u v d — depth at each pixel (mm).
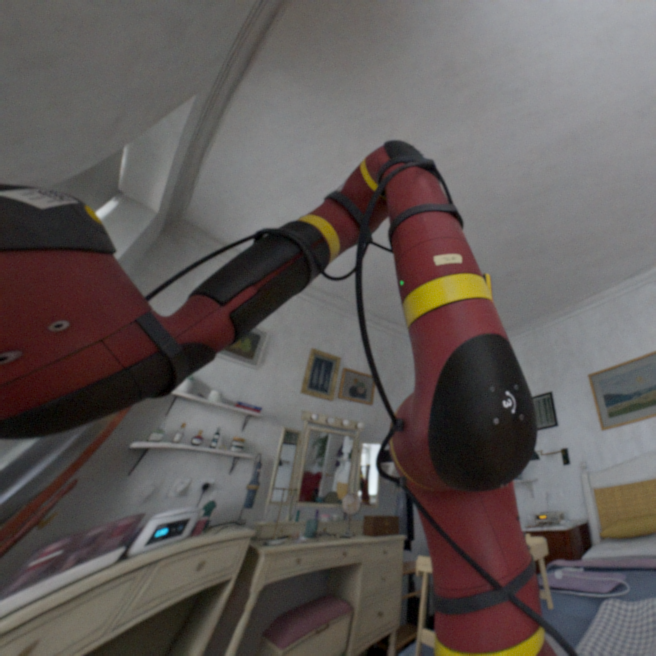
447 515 336
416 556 2145
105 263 190
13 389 154
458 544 313
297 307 2628
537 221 2360
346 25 1305
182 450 1467
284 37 1298
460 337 294
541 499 2456
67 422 164
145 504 1291
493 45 1439
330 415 2353
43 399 159
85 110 614
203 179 1816
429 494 341
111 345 176
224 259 2281
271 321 2373
